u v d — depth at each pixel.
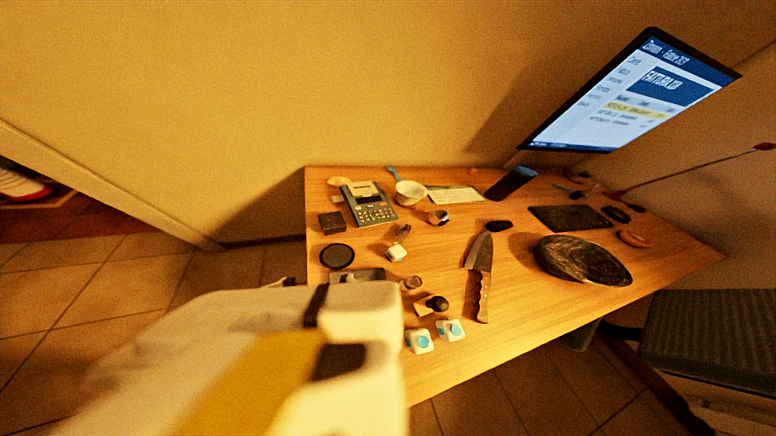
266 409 0.057
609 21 0.406
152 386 0.064
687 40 0.490
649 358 0.452
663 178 0.710
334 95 0.417
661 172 0.775
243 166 0.538
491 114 0.569
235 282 0.881
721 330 0.434
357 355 0.084
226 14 0.279
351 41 0.340
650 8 0.401
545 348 0.916
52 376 0.588
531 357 0.875
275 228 0.920
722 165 0.656
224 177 0.559
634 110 0.516
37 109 0.328
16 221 0.903
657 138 0.774
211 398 0.061
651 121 0.586
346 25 0.319
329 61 0.359
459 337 0.278
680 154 0.729
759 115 0.593
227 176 0.558
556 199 0.727
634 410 0.797
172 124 0.397
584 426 0.730
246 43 0.312
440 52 0.387
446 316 0.325
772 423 0.588
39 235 0.876
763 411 0.623
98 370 0.109
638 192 0.837
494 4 0.337
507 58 0.429
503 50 0.411
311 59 0.350
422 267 0.389
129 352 0.120
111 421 0.054
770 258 0.602
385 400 0.076
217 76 0.342
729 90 0.630
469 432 0.662
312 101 0.419
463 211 0.559
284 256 1.020
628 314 0.909
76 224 0.944
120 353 0.119
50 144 0.380
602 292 0.427
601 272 0.463
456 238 0.470
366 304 0.152
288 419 0.064
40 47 0.268
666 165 0.762
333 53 0.349
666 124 0.751
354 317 0.123
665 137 0.756
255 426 0.052
